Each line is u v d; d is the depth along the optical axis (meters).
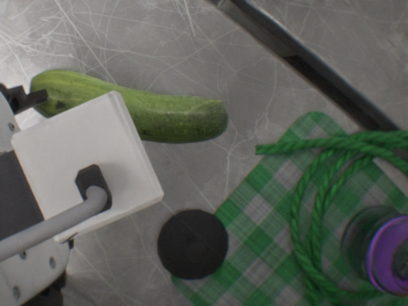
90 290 0.557
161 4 0.566
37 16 0.566
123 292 0.557
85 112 0.192
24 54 0.564
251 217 0.558
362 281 0.556
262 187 0.559
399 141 0.544
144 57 0.564
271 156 0.560
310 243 0.549
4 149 0.288
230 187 0.560
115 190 0.192
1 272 0.250
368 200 0.558
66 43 0.565
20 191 0.196
